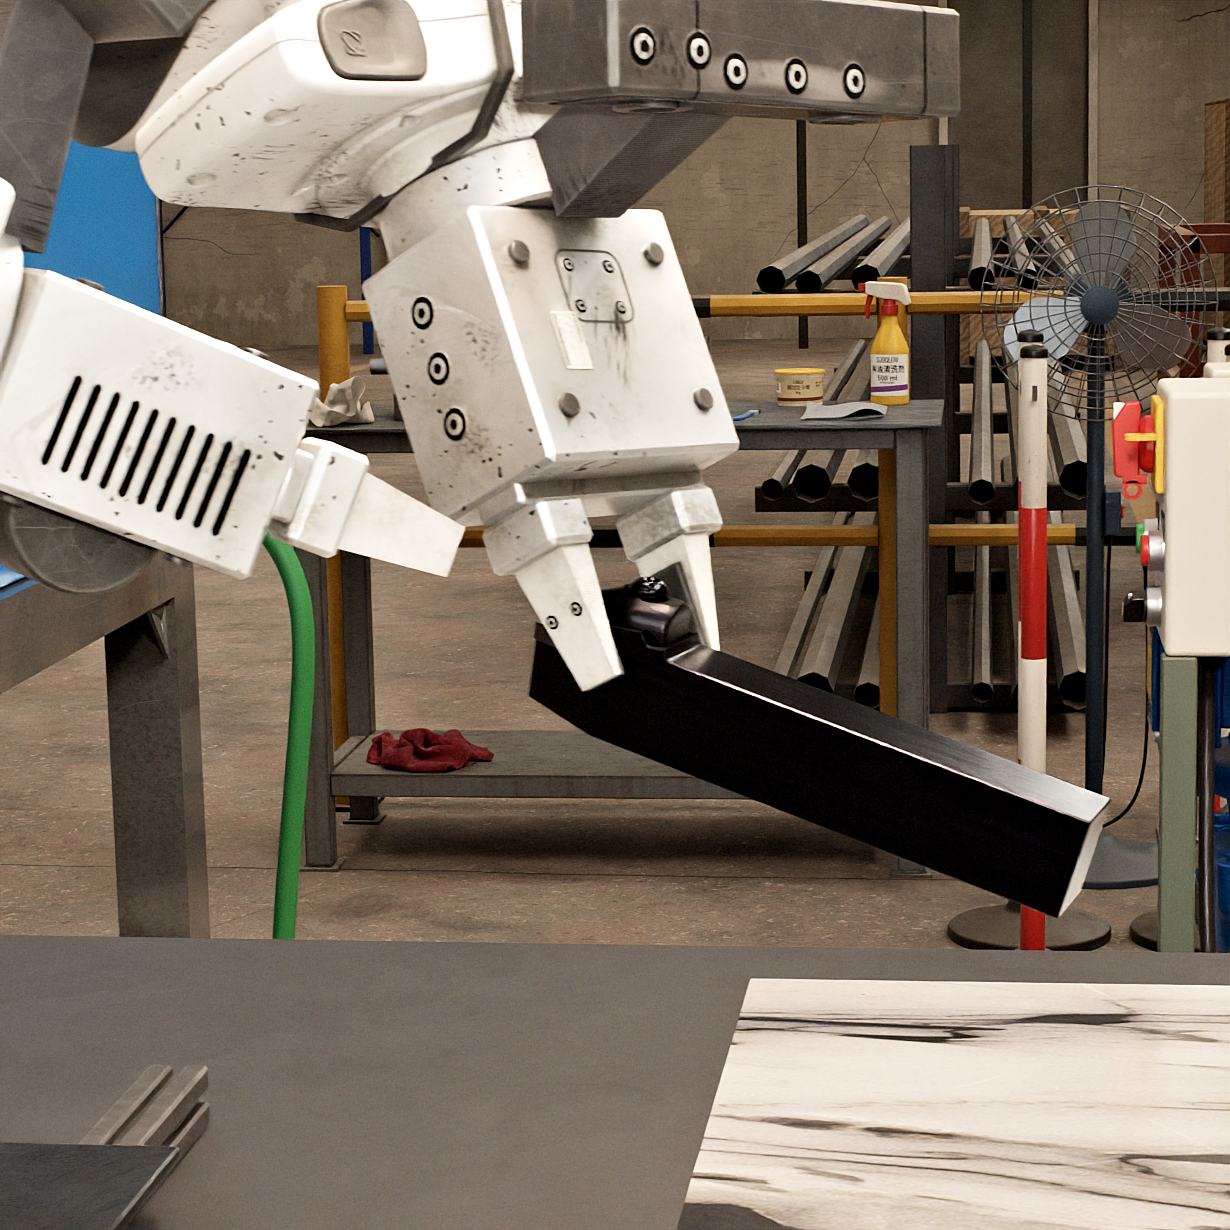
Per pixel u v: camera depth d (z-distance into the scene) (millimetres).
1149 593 2124
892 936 4830
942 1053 1495
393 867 5370
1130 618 2141
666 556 733
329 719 5337
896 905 5026
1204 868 2131
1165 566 2069
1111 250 5005
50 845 5599
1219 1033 1518
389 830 5666
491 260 696
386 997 1625
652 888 5178
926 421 5100
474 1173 1341
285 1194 1319
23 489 601
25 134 612
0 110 608
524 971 1671
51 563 623
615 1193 1311
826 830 5589
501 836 5596
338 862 5392
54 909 5118
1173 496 2055
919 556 5128
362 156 717
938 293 5563
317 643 5291
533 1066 1497
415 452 719
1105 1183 1303
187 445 616
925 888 5137
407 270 715
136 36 591
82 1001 1629
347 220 735
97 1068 1508
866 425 5072
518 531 700
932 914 4962
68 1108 1445
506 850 5483
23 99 610
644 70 630
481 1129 1401
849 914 4974
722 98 650
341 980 1660
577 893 5154
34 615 2910
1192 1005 1568
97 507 609
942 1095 1429
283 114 678
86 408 604
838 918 4950
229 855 5489
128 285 3299
